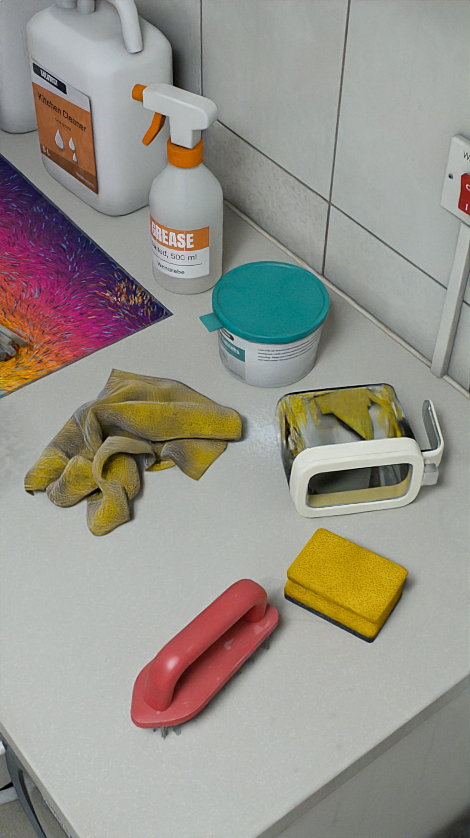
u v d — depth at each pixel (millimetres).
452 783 1219
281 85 1246
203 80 1371
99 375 1229
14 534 1076
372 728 943
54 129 1404
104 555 1062
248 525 1090
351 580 997
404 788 1096
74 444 1148
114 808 891
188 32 1349
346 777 938
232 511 1101
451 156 1059
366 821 1080
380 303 1280
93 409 1118
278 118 1279
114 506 1065
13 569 1048
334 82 1168
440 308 1195
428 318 1220
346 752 928
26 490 1095
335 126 1201
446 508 1110
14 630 1003
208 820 886
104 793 899
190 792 901
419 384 1229
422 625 1015
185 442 1140
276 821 889
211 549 1069
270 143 1315
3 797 1523
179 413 1127
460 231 1095
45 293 1320
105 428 1149
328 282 1341
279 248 1390
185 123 1180
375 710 955
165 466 1134
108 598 1028
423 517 1101
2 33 1437
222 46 1305
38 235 1397
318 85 1192
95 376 1228
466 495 1122
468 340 1181
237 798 899
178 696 921
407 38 1051
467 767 1218
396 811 1133
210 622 915
